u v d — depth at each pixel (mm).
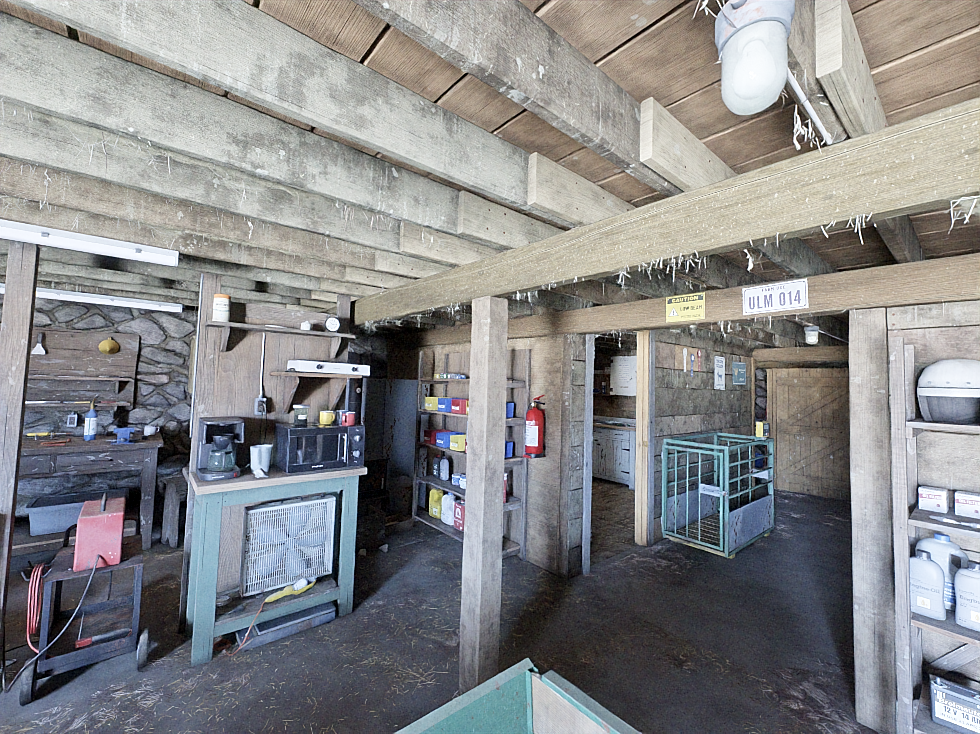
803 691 2097
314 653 2272
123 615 2324
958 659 1693
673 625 2649
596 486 6247
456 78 1119
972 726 1481
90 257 2473
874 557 1906
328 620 2543
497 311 1988
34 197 1512
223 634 2413
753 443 4065
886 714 1847
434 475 4334
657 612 2796
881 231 1562
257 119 1261
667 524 4089
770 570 3507
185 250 2115
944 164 859
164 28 802
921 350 1841
